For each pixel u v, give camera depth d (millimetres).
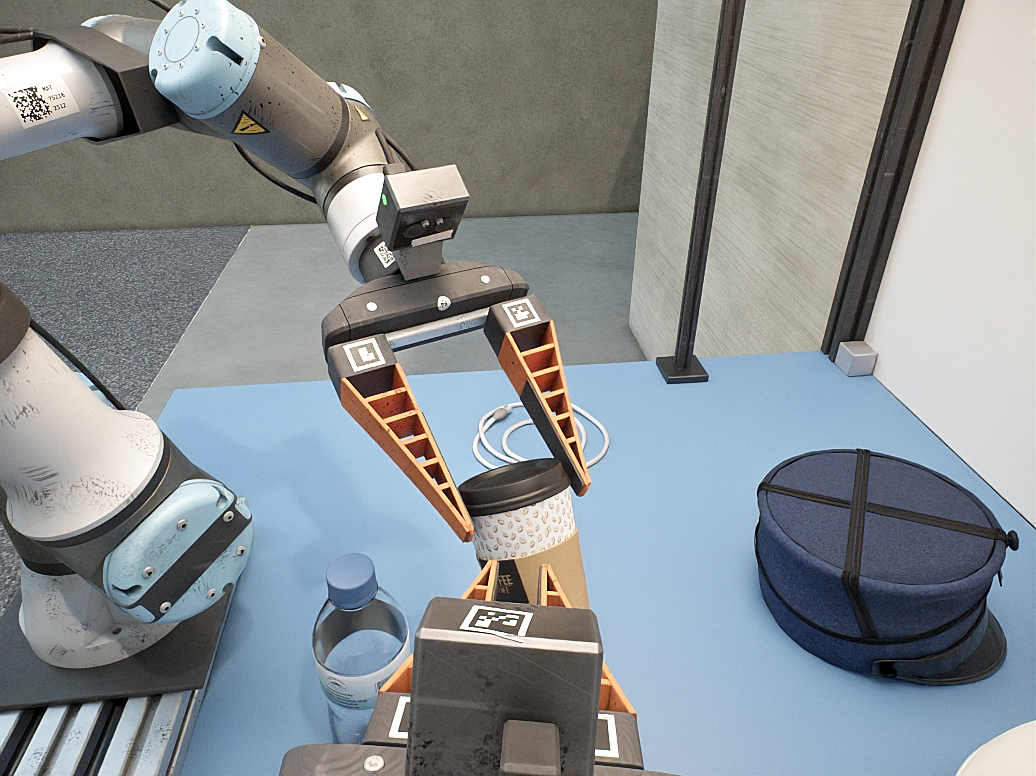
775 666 607
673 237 2123
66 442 375
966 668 591
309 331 2673
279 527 751
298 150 432
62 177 3460
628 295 2950
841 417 926
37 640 545
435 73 3399
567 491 382
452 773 157
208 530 441
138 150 3433
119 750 503
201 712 571
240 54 377
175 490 430
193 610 451
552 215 3826
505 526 363
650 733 555
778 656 615
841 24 1193
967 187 816
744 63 1571
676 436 890
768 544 625
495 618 165
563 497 376
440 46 3341
